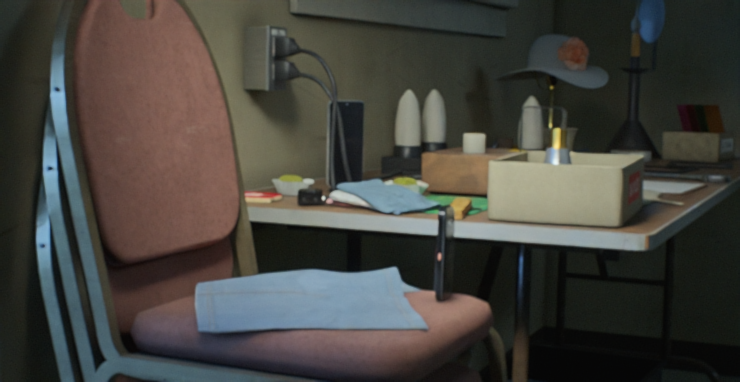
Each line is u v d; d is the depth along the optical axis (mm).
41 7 1631
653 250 4039
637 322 4080
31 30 1615
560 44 3194
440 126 2740
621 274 4089
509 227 1749
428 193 2194
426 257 3080
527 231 1739
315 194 1957
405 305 1590
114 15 1607
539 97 3993
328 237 2524
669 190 2299
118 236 1536
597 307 4132
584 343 4157
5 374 1606
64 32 1526
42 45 1638
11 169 1594
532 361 3304
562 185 1758
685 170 2803
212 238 1741
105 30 1583
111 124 1561
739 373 3956
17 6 1586
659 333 4054
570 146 3037
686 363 3289
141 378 1639
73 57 1530
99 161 1525
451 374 1639
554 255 4177
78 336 1522
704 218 3964
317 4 2377
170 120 1690
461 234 1780
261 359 1440
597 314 4134
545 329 4209
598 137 4082
